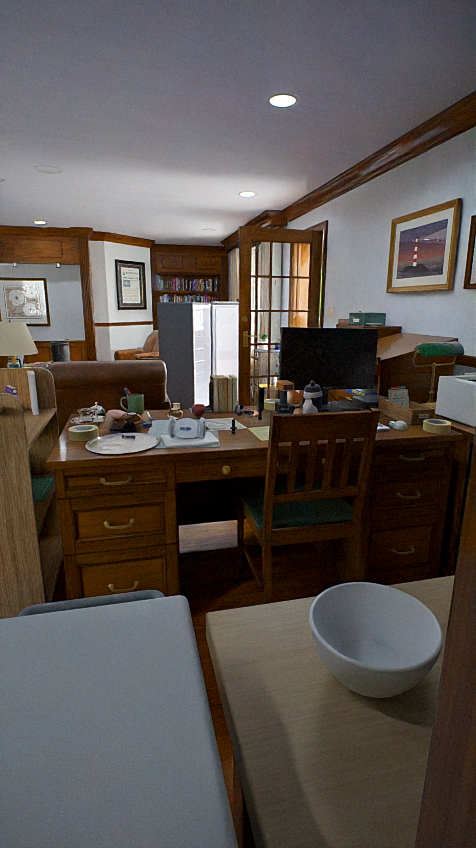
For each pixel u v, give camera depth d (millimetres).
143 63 2165
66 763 300
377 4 1723
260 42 1986
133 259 7848
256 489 2146
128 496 1718
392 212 3401
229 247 7837
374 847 337
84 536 1723
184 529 2727
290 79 2313
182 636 418
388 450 1939
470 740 112
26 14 1791
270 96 2495
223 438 1895
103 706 344
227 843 256
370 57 2098
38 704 345
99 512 1714
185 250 8747
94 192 4668
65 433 1953
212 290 9337
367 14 1784
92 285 7382
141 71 2241
